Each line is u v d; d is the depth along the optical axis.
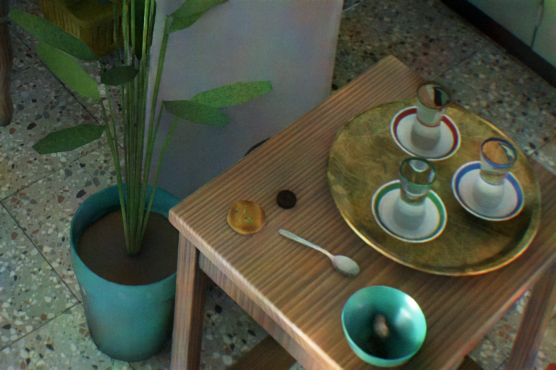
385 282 1.479
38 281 2.216
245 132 2.254
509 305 1.455
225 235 1.540
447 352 1.395
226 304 2.175
